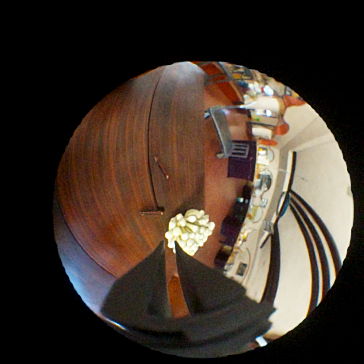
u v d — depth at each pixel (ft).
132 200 0.370
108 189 0.235
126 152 0.247
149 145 0.333
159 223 0.577
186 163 0.621
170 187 0.576
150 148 0.348
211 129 4.085
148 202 0.463
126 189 0.323
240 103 4.169
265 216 31.849
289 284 3.992
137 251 0.445
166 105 0.235
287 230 11.831
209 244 10.333
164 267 0.200
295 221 9.568
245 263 23.788
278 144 14.191
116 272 0.277
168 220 0.647
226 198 10.603
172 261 0.821
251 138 16.841
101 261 0.194
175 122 0.372
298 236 7.380
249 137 16.496
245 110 5.474
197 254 8.031
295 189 11.043
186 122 0.435
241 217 12.836
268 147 20.203
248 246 29.983
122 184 0.296
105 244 0.241
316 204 4.249
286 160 13.182
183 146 0.529
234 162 7.513
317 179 3.668
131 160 0.290
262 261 18.445
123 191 0.311
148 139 0.310
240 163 7.259
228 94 2.836
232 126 6.539
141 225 0.453
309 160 4.622
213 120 2.665
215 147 5.179
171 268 0.834
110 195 0.252
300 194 8.918
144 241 0.490
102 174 0.183
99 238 0.209
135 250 0.430
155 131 0.312
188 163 0.639
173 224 0.551
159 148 0.393
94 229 0.183
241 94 2.283
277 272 8.109
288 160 11.949
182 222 0.557
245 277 19.316
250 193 21.567
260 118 12.706
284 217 15.057
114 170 0.233
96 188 0.174
